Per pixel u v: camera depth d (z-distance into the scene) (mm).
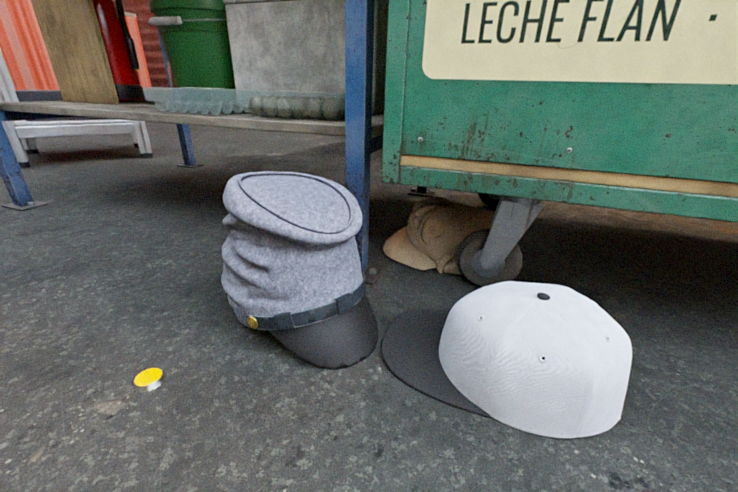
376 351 428
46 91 1252
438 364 399
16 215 818
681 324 492
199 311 494
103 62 810
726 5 304
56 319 470
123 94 907
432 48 395
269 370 395
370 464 300
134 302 510
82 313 483
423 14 386
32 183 1068
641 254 702
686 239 780
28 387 366
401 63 411
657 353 436
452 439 323
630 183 383
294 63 717
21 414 337
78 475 286
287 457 304
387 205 952
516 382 322
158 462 297
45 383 371
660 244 750
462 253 549
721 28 311
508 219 498
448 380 380
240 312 418
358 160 505
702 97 334
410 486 284
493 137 410
